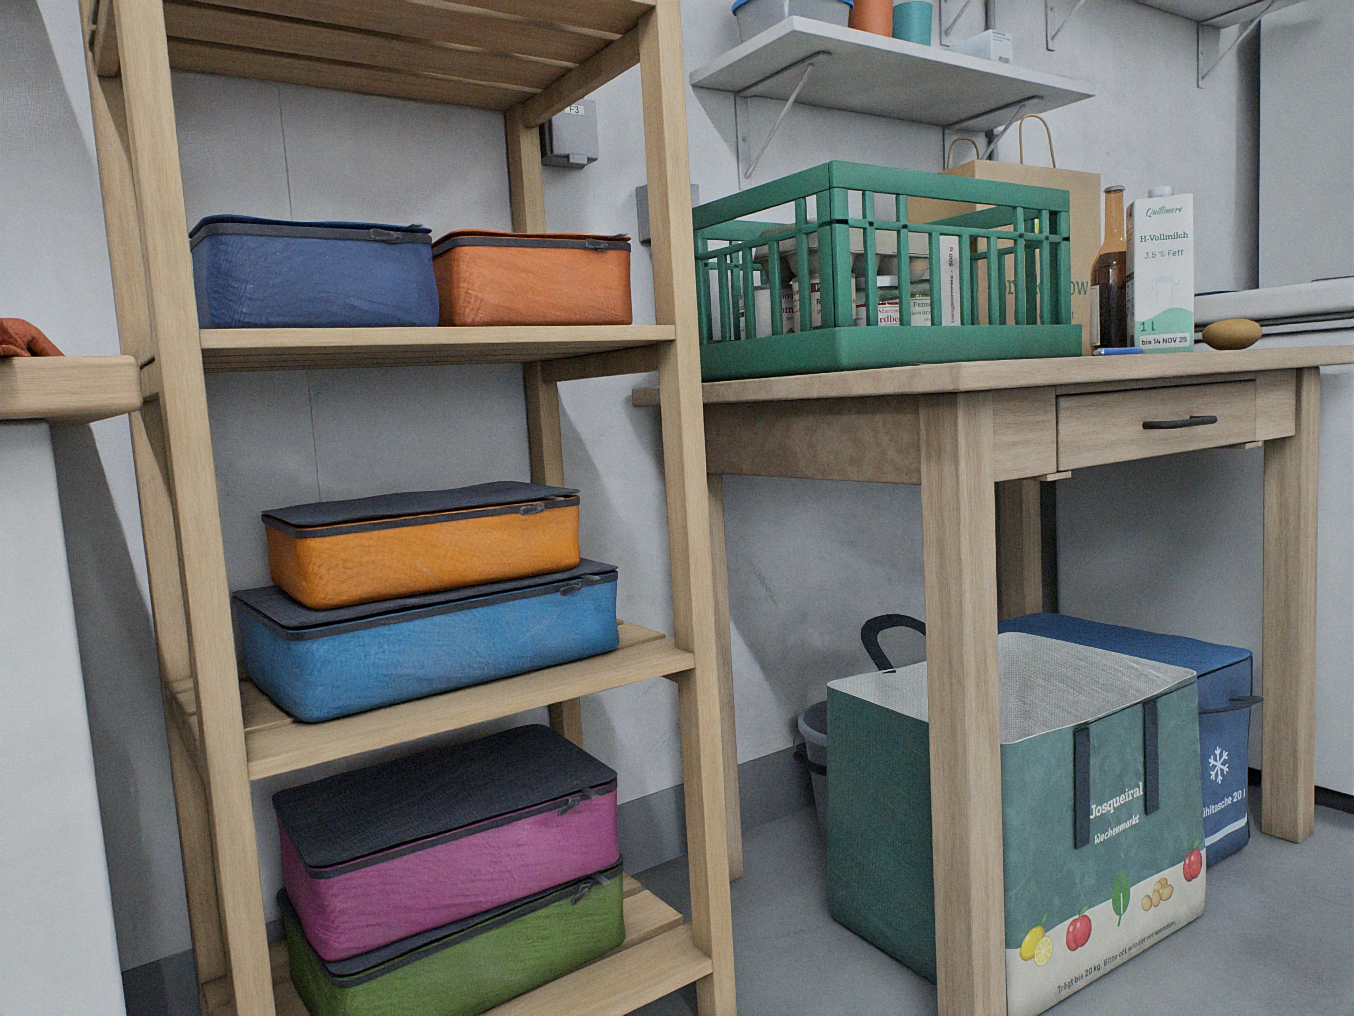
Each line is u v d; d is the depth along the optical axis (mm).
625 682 989
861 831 1235
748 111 1520
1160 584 1718
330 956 917
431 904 957
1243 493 1581
